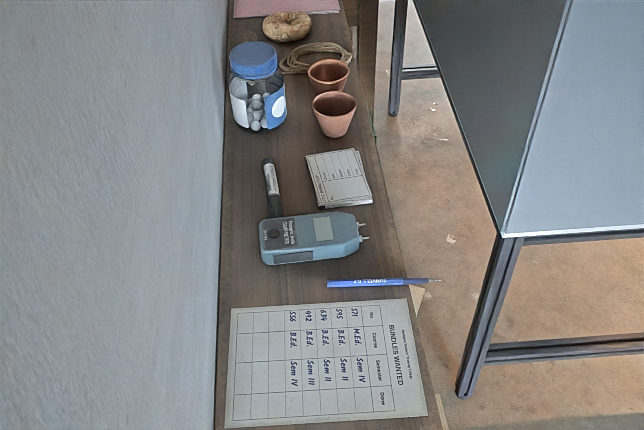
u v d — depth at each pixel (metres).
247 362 0.671
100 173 0.326
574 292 1.914
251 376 0.659
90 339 0.291
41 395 0.233
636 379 1.704
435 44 1.577
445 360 1.763
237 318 0.712
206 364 0.618
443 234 2.098
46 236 0.249
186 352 0.520
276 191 0.837
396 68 2.401
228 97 1.019
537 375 1.721
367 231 0.801
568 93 0.920
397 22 2.246
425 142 2.440
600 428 1.610
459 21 1.339
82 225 0.292
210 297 0.682
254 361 0.672
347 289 0.737
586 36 0.851
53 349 0.247
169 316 0.466
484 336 1.457
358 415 0.625
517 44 1.004
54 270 0.255
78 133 0.297
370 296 0.729
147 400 0.383
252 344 0.687
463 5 1.300
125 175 0.375
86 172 0.304
